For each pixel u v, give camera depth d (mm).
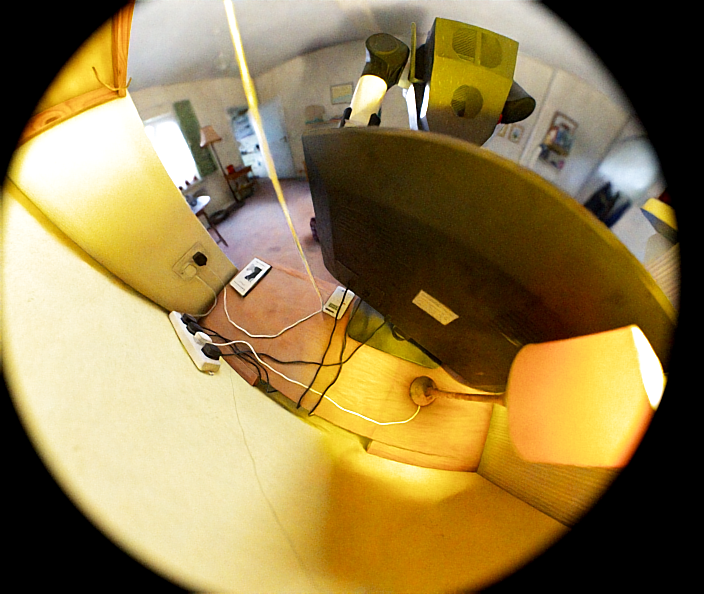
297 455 162
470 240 123
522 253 83
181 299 413
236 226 1976
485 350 171
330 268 479
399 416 291
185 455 53
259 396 330
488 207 95
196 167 1566
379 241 232
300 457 159
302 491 83
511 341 123
